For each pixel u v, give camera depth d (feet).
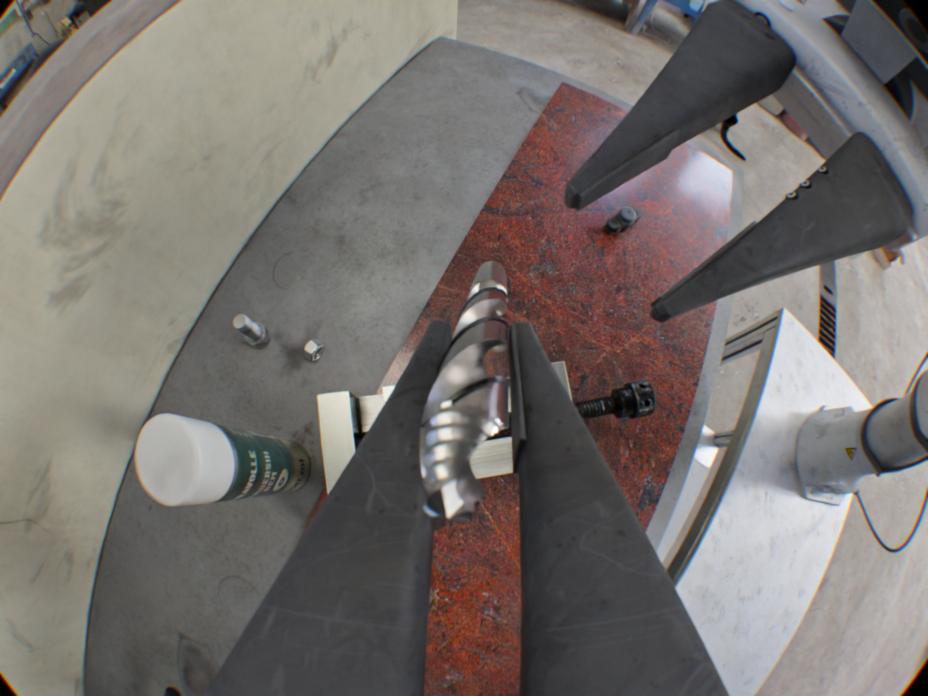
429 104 2.009
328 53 1.501
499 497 1.458
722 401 4.468
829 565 3.746
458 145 1.921
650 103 0.264
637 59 6.431
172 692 0.909
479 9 6.669
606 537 0.180
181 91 0.933
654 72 6.334
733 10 0.239
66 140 0.605
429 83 2.067
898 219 0.192
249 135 1.388
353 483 0.207
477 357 0.239
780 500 1.628
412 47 2.102
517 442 0.242
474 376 0.227
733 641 1.395
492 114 2.002
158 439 0.710
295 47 1.292
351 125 1.947
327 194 1.809
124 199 0.953
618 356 1.630
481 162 1.893
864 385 4.637
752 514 1.609
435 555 1.386
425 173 1.859
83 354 1.010
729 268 0.245
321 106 1.716
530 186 1.851
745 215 5.365
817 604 3.552
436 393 0.200
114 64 0.612
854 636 3.176
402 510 0.196
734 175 2.016
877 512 3.950
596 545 0.177
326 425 1.217
